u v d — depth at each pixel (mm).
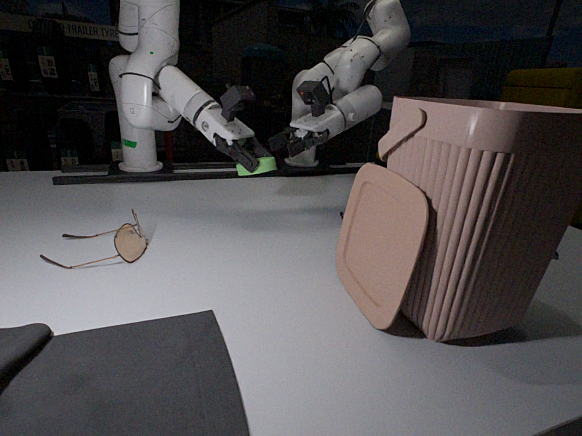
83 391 371
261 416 369
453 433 366
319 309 543
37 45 2482
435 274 446
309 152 1270
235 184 1113
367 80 11396
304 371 428
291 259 684
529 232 422
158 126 823
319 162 1357
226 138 761
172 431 344
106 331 467
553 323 552
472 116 365
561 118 361
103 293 546
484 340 503
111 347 441
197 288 574
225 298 553
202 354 439
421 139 434
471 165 378
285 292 579
